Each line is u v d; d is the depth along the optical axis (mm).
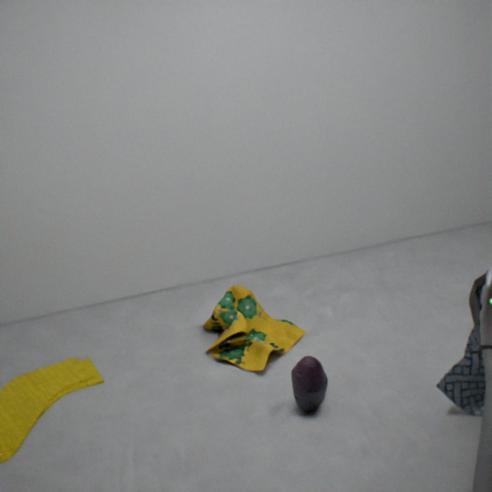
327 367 1481
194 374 1466
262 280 1767
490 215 2013
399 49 1738
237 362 1485
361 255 1865
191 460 1268
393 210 1893
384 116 1786
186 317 1636
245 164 1699
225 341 1500
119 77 1528
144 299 1701
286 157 1730
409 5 1708
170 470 1249
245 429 1331
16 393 1412
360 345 1543
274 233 1790
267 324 1600
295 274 1789
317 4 1627
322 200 1806
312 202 1798
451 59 1798
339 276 1779
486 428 821
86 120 1534
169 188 1652
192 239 1717
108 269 1668
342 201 1828
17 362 1506
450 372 1341
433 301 1683
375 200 1862
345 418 1354
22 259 1589
